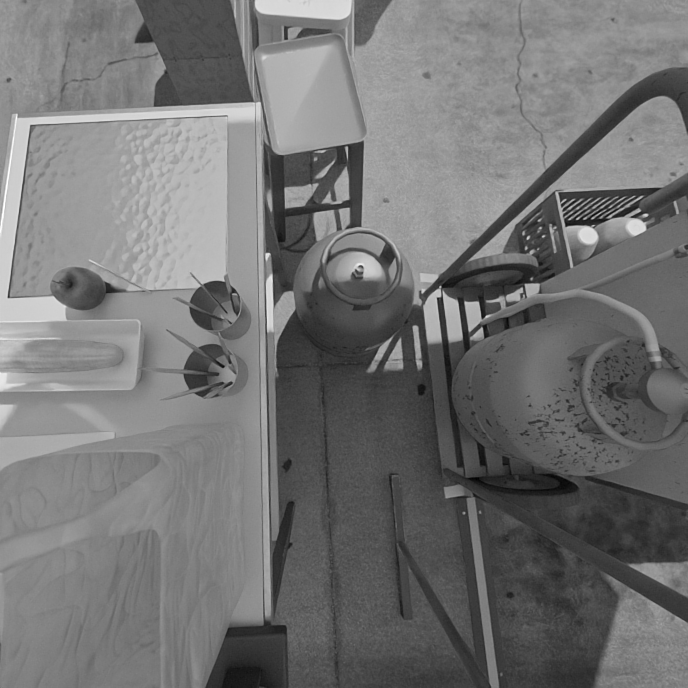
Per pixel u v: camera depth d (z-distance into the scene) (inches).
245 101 49.71
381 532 43.22
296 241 50.97
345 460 44.92
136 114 20.84
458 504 43.68
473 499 43.47
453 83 56.13
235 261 18.94
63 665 9.57
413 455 44.97
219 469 12.79
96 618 10.91
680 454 27.59
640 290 30.28
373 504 43.86
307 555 42.78
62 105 55.95
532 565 42.35
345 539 43.10
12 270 18.90
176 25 39.31
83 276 16.63
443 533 43.13
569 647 40.63
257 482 16.70
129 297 18.59
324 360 47.49
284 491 44.25
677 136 53.86
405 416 45.94
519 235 50.30
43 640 8.78
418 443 45.26
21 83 56.85
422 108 55.25
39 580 8.80
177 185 19.82
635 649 40.54
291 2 37.30
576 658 40.41
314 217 51.71
